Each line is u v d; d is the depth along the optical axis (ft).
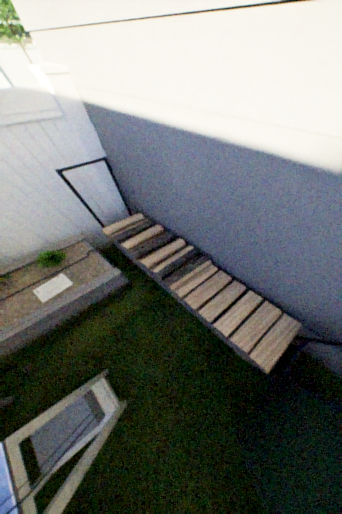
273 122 1.243
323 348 3.340
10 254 4.274
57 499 1.557
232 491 2.783
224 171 1.864
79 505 2.718
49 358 3.995
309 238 1.760
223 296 3.316
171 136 2.033
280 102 1.143
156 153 2.491
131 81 1.841
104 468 2.858
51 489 2.840
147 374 3.847
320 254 1.838
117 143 3.034
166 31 1.307
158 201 3.647
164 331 4.434
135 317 4.459
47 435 2.742
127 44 1.588
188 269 3.446
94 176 4.089
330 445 1.957
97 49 1.856
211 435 3.242
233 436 3.168
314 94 1.016
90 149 3.444
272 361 2.627
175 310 4.791
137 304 4.900
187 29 1.212
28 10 2.117
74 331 4.427
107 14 1.490
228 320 3.023
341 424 2.050
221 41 1.134
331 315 2.475
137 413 3.435
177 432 3.266
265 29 0.973
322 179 1.307
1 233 3.748
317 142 1.180
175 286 3.282
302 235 1.791
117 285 4.690
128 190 4.364
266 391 3.527
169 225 4.206
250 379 3.755
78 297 3.608
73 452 2.841
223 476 2.774
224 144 1.650
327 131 1.086
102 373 3.587
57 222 4.417
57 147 3.193
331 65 0.905
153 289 5.207
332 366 3.676
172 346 4.166
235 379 3.644
